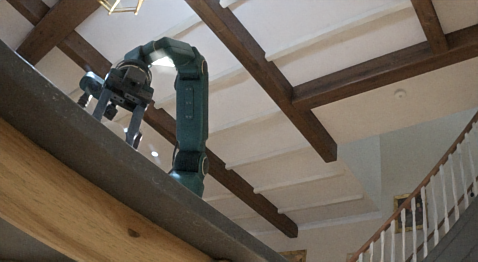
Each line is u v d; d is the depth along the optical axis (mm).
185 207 534
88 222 510
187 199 538
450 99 2850
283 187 4384
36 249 1046
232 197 4830
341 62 2832
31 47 2939
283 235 5363
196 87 858
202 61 857
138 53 672
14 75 369
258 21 2691
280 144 3828
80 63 3151
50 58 3437
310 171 4114
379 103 3086
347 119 3331
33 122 432
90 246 501
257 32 2774
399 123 3223
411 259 3944
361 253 3308
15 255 1284
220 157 4239
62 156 487
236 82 3245
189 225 583
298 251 5009
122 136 510
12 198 427
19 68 376
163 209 554
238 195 4495
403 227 3188
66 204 489
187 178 831
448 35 2353
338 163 3893
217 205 5239
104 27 3004
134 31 2987
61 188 489
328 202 4511
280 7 2555
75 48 3050
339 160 3848
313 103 2994
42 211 457
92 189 529
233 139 3918
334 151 3545
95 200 529
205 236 609
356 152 4255
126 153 472
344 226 4814
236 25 2665
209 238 612
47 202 467
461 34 2276
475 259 2529
